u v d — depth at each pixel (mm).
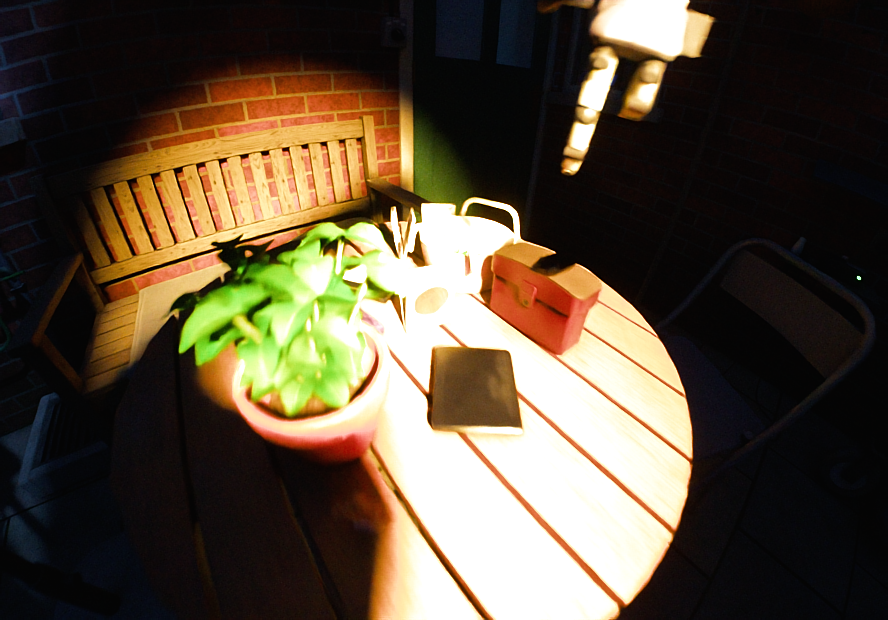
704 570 712
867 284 865
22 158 628
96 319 864
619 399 338
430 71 1304
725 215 1263
